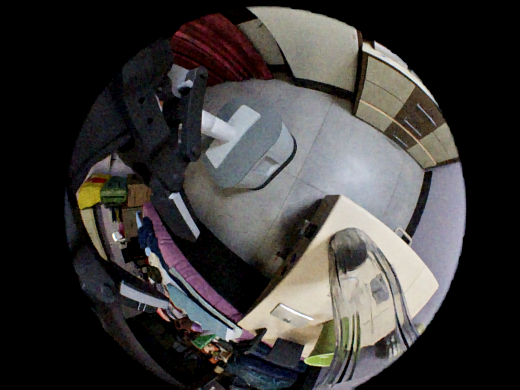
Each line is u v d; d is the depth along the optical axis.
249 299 0.649
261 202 0.860
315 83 0.512
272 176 0.774
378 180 0.525
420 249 0.248
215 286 0.631
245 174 0.546
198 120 0.051
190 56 0.347
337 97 0.536
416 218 0.358
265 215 0.857
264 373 0.196
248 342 0.396
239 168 0.556
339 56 0.186
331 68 0.310
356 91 0.391
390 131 0.375
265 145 0.492
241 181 0.582
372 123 0.449
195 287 0.574
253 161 0.523
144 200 1.365
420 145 0.218
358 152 0.560
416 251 0.276
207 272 0.696
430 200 0.245
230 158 0.574
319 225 0.228
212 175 0.635
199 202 1.149
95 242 0.546
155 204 0.054
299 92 0.641
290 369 0.235
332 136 0.615
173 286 0.510
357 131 0.537
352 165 0.590
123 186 0.949
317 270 0.200
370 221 0.156
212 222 1.090
